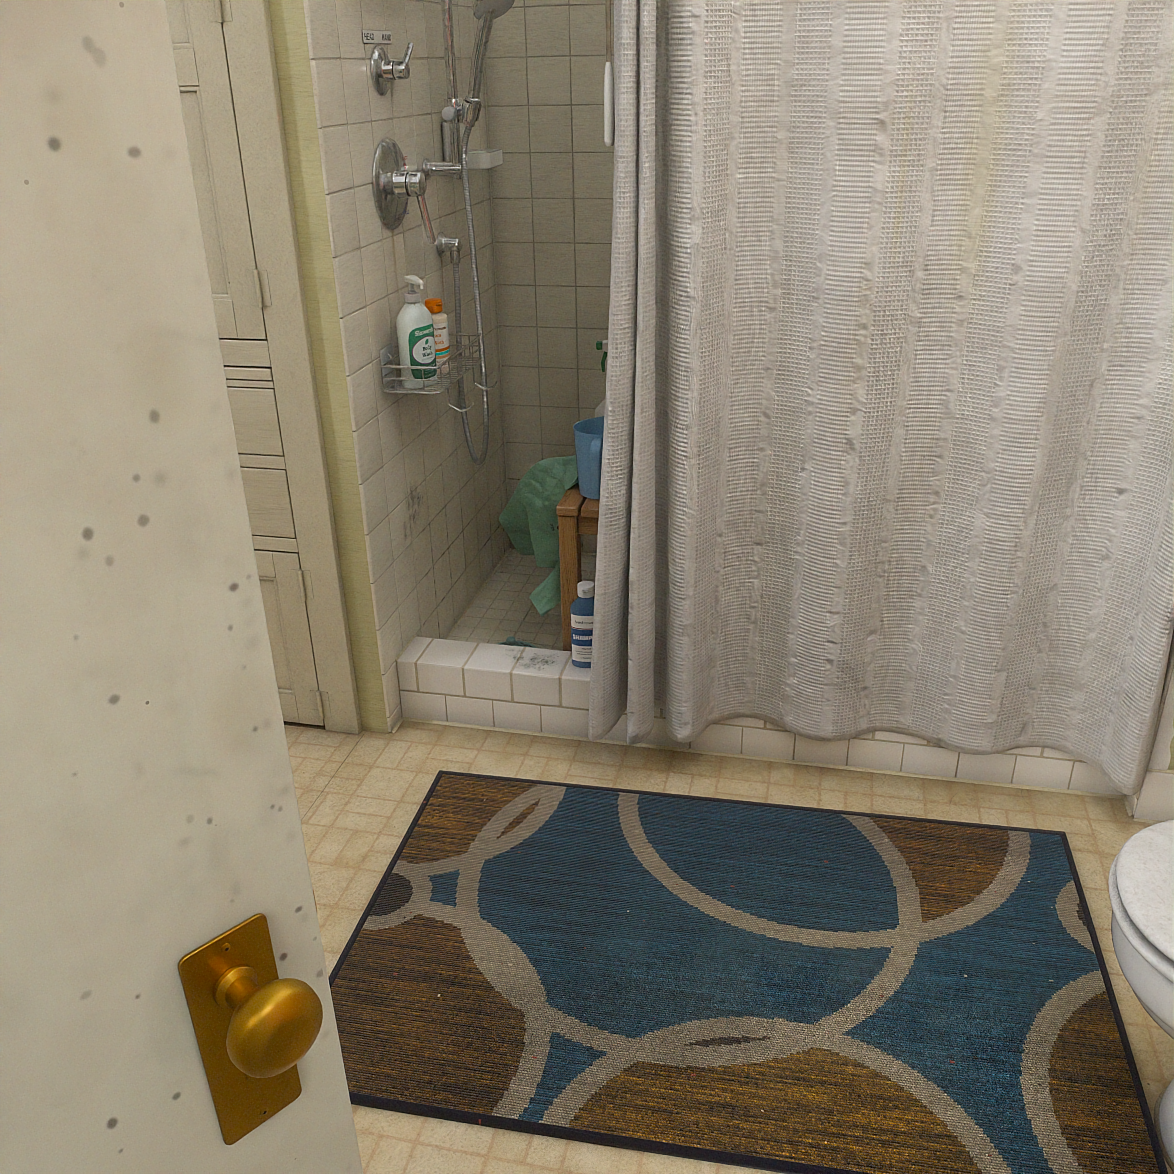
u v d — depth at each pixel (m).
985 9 1.603
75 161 0.441
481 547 2.887
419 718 2.407
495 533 3.001
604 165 2.634
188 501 0.523
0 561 0.466
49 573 0.484
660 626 2.169
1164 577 1.788
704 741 2.266
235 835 0.602
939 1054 1.559
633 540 1.947
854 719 2.123
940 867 1.922
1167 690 1.927
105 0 0.431
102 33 0.434
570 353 2.859
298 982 0.603
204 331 0.503
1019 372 1.773
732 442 1.951
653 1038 1.598
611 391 1.858
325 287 1.952
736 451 1.961
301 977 0.672
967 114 1.669
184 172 0.475
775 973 1.707
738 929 1.796
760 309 1.866
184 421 0.509
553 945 1.772
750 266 1.837
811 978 1.696
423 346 2.128
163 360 0.493
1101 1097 1.484
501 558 3.076
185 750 0.563
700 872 1.925
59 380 0.462
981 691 2.019
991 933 1.773
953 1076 1.524
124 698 0.529
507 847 1.997
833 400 1.857
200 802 0.579
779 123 1.742
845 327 1.802
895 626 2.050
